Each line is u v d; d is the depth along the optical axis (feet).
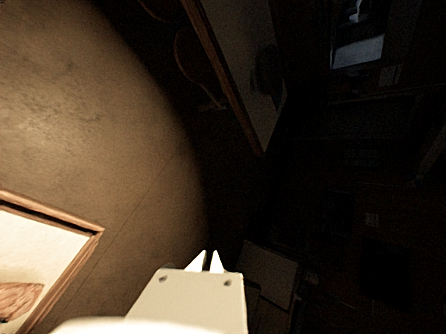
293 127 14.122
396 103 11.099
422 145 7.990
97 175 3.437
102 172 3.503
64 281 1.269
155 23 4.117
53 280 1.218
